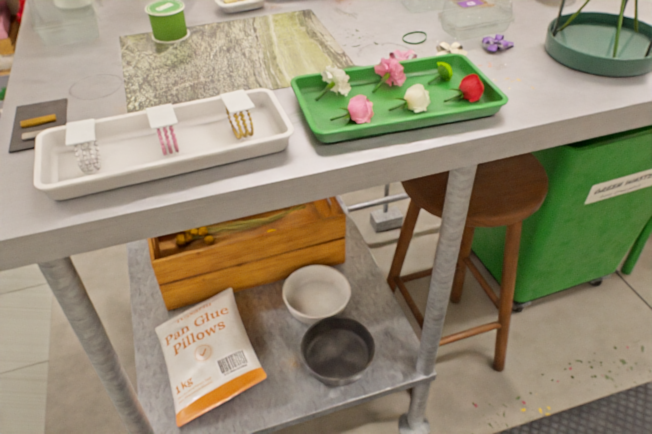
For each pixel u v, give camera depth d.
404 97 0.761
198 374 1.121
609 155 1.187
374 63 0.878
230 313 1.219
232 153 0.670
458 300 1.627
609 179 1.253
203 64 0.882
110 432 1.361
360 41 0.939
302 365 1.197
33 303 1.670
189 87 0.827
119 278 1.739
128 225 0.630
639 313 1.603
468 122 0.745
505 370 1.471
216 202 0.649
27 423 1.382
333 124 0.742
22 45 0.949
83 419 1.388
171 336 1.215
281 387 1.158
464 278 1.548
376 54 0.901
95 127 0.709
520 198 1.052
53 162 0.684
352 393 1.145
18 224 0.607
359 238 1.487
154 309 1.318
